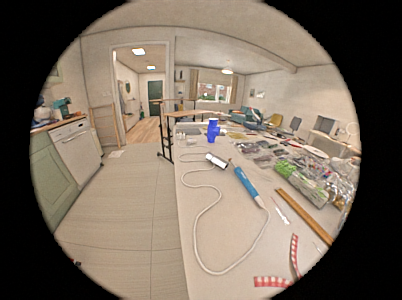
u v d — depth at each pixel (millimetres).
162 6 733
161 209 931
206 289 85
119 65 2408
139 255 531
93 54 1090
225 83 4215
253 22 909
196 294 79
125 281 358
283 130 2272
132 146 2113
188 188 273
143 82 4470
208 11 843
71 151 790
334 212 152
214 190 269
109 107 1679
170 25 1157
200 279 98
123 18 805
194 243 148
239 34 1293
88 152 1077
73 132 814
